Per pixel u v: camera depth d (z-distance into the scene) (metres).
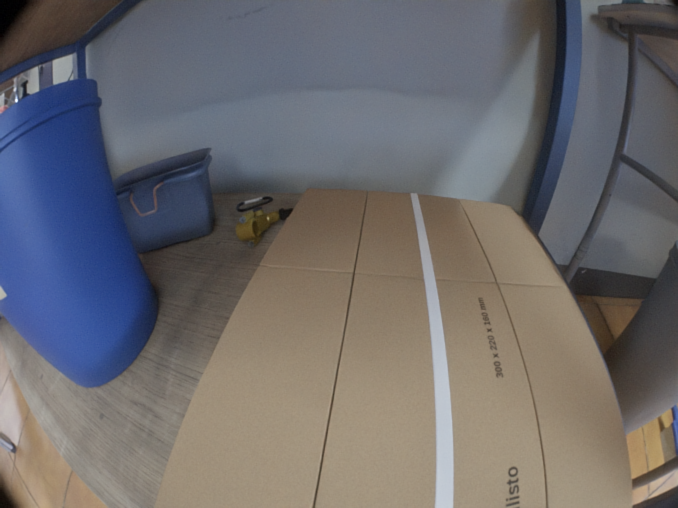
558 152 0.361
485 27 0.292
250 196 0.551
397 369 0.189
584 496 0.076
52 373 0.169
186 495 0.099
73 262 0.138
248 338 0.210
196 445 0.132
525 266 0.285
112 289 0.190
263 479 0.121
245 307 0.238
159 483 0.126
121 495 0.098
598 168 0.395
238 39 0.363
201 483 0.110
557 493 0.089
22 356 0.159
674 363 0.155
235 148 0.530
